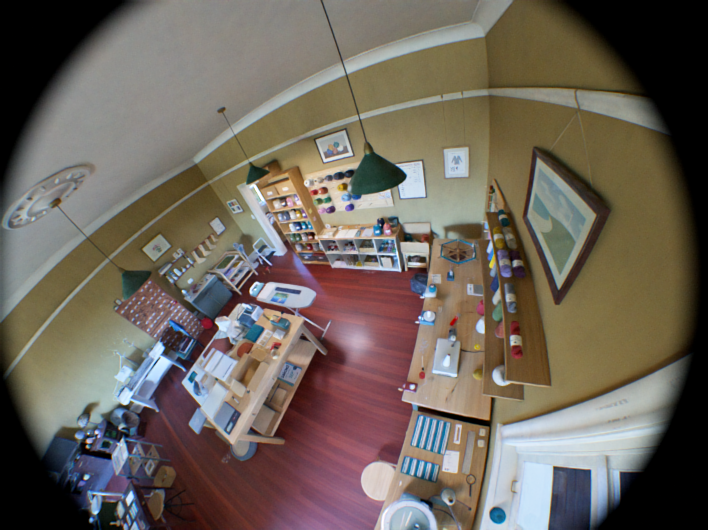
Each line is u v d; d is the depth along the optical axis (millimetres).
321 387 2471
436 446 1133
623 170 270
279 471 1798
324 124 2397
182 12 319
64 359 1836
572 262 525
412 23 973
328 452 1859
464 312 1803
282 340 2113
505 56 830
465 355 1523
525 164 938
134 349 2960
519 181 1074
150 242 3199
